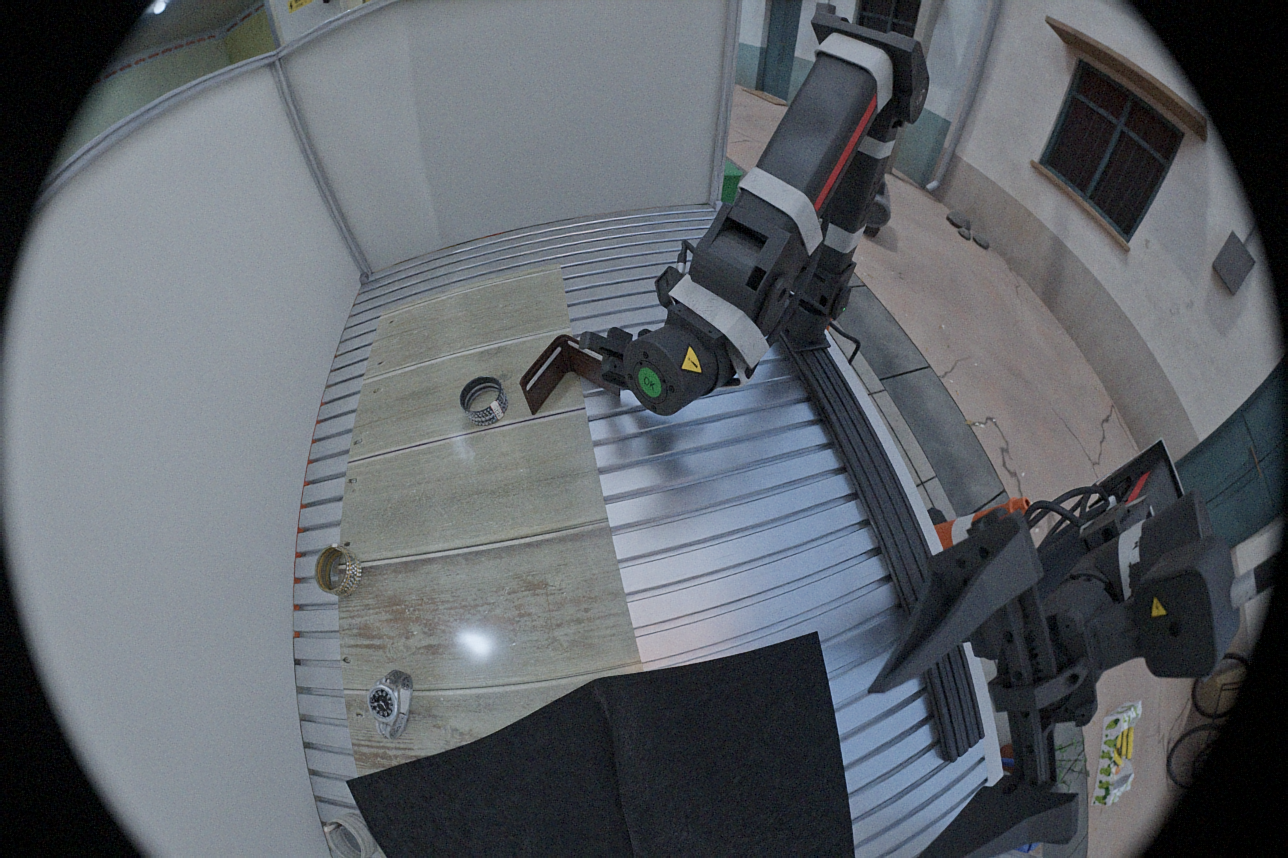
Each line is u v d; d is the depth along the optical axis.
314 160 0.429
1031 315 1.984
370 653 0.334
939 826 0.207
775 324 0.299
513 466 0.459
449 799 0.255
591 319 0.587
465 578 0.388
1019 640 0.098
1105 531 0.120
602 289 0.625
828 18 0.160
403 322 0.601
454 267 0.680
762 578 0.392
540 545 0.411
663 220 0.747
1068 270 1.738
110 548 0.097
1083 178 1.245
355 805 0.236
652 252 0.685
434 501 0.434
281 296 0.411
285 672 0.288
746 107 4.144
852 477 0.445
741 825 0.251
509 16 0.366
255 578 0.296
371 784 0.247
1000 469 1.321
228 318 0.296
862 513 0.425
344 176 0.499
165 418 0.193
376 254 0.671
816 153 0.207
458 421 0.493
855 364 1.609
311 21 0.406
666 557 0.406
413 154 0.527
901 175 3.161
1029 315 1.979
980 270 2.212
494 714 0.315
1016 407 1.507
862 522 0.431
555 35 0.418
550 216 0.741
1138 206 0.829
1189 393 0.767
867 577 0.385
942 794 0.232
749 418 0.494
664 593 0.387
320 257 0.517
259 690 0.233
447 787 0.262
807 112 0.201
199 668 0.162
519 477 0.452
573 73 0.489
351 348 0.577
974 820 0.066
